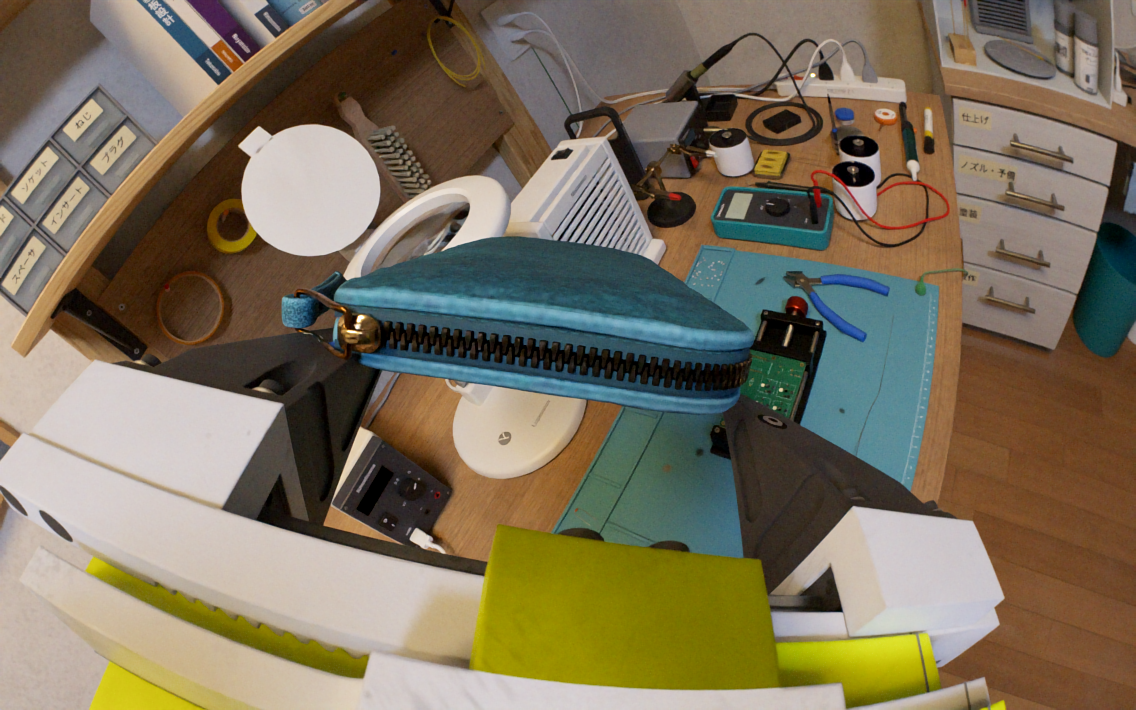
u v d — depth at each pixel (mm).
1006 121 415
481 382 100
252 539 51
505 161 847
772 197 507
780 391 382
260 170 326
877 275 403
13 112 309
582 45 912
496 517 516
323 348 101
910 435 317
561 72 891
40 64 310
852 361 382
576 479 491
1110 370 507
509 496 522
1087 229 385
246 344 96
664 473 439
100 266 458
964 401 818
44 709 440
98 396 64
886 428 334
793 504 88
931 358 331
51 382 440
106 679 51
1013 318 697
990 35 425
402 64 610
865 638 58
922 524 65
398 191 654
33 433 55
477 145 742
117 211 306
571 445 516
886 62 850
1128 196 240
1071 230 422
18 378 405
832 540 71
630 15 999
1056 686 359
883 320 379
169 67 344
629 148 601
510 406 560
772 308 462
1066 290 512
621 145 602
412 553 71
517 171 856
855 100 543
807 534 79
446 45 646
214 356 86
